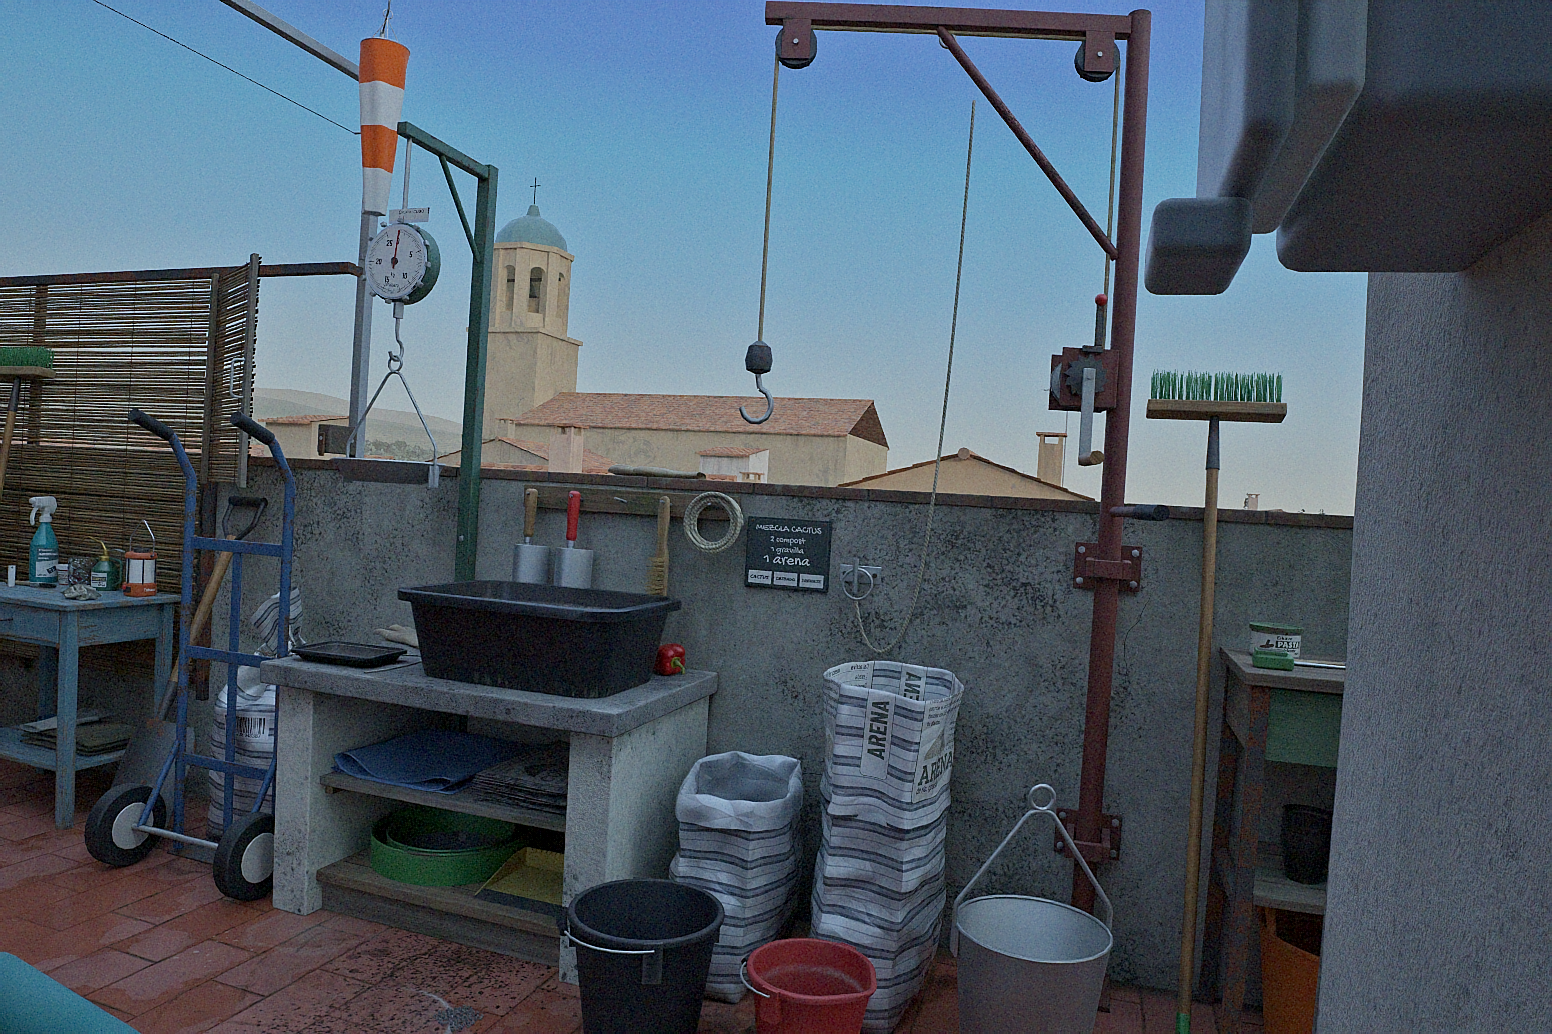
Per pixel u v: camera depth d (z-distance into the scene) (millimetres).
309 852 2184
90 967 1873
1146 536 2099
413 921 2145
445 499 2659
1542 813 166
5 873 2266
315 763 2188
